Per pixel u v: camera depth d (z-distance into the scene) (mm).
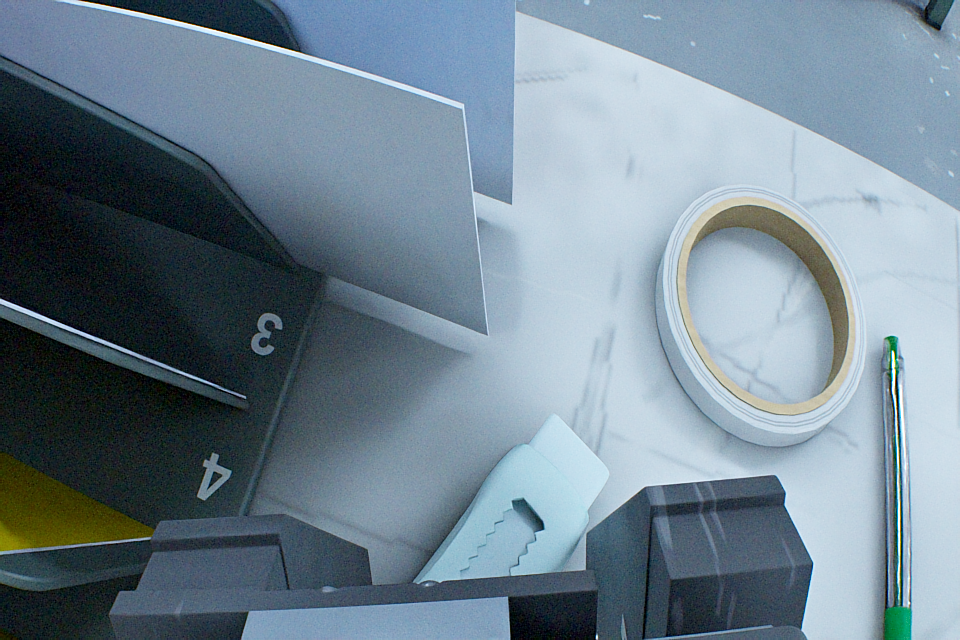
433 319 256
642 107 285
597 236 267
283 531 132
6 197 262
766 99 1307
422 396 248
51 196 262
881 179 281
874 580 232
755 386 251
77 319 247
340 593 114
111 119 156
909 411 250
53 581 147
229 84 121
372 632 107
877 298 264
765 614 117
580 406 248
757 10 1378
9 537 154
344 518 235
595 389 250
